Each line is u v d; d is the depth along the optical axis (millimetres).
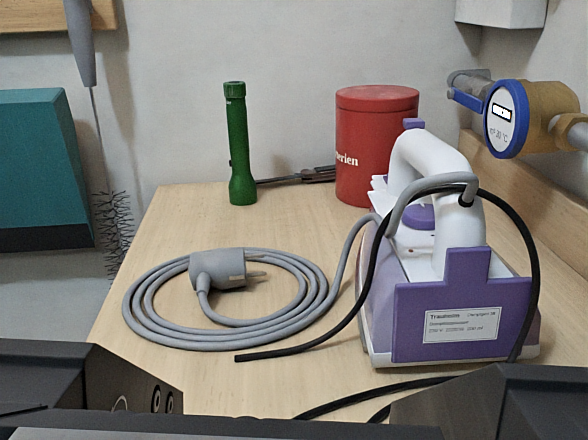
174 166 733
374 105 583
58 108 623
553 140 457
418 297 331
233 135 625
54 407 74
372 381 358
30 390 77
